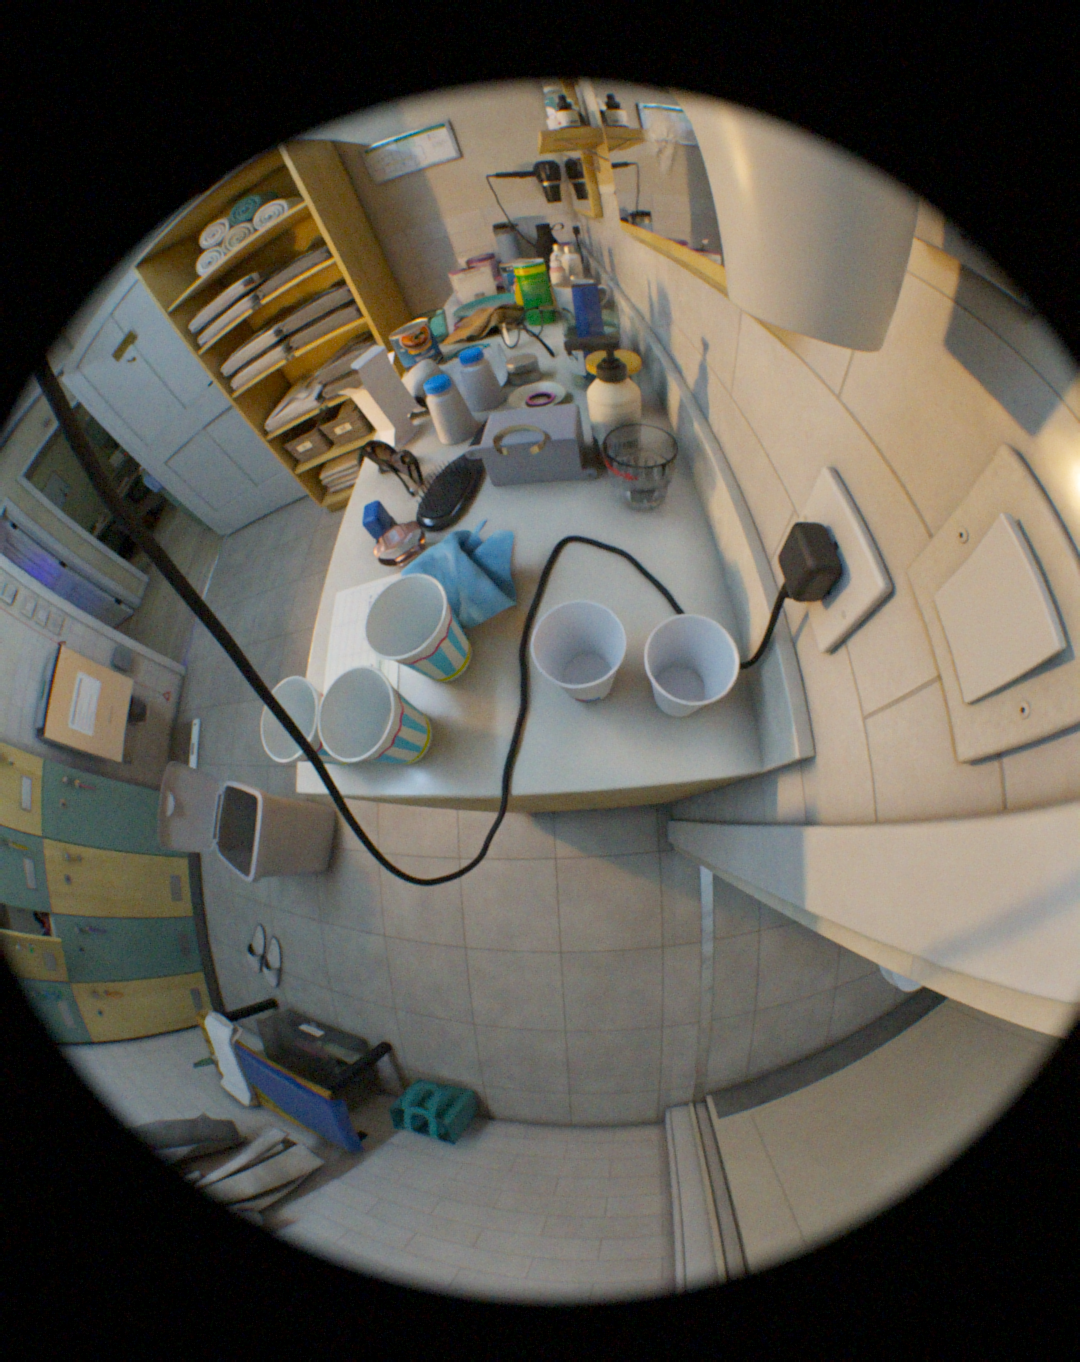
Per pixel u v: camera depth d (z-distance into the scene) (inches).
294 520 71.49
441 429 19.18
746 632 13.41
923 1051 15.92
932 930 3.48
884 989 30.14
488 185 19.37
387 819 48.49
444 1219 9.91
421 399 23.01
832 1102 17.79
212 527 74.35
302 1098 20.74
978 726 3.34
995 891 2.32
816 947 35.28
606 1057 35.01
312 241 20.67
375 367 15.62
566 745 14.11
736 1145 17.97
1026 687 2.32
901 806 5.63
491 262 32.23
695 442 14.86
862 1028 28.70
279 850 37.82
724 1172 14.67
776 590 11.31
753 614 12.44
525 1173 20.43
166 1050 18.25
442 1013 39.41
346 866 47.26
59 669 24.00
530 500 17.75
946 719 4.38
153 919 33.53
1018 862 2.02
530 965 40.56
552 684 14.85
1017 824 2.21
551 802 20.67
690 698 13.64
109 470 102.20
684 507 16.43
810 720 10.03
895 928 4.54
